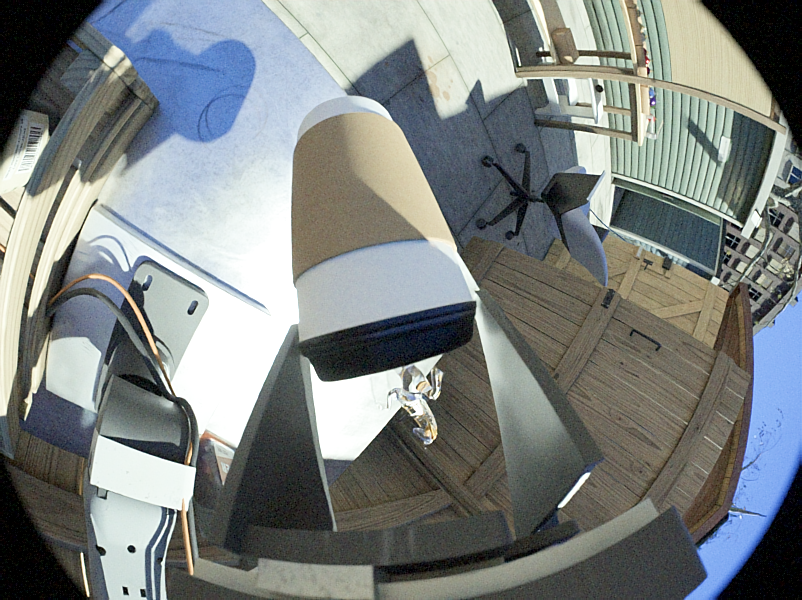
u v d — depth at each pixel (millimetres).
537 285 1261
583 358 982
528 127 1579
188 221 184
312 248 74
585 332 1018
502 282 1381
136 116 98
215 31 112
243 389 290
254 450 52
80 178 77
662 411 704
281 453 63
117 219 136
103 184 116
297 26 600
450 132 1239
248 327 249
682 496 494
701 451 522
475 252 1563
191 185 173
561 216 1206
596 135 2366
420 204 79
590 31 1485
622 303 975
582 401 928
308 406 90
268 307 271
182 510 93
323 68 187
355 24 702
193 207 182
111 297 147
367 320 67
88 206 109
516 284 1330
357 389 420
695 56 341
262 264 247
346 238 71
